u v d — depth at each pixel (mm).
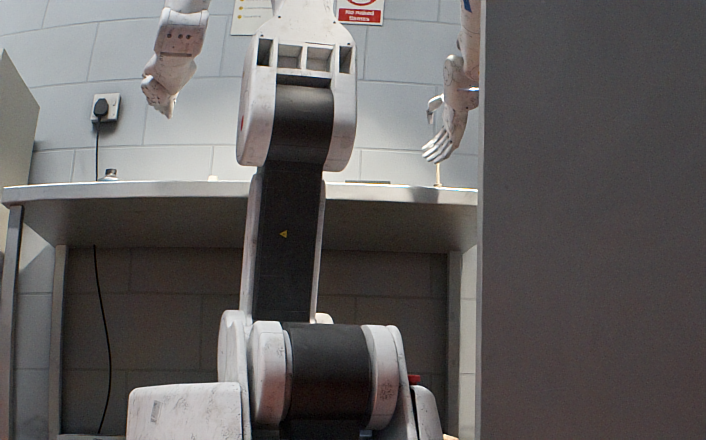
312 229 1578
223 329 1588
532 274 1009
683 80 1043
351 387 1258
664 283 1035
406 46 2663
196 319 2506
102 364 2432
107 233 2227
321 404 1250
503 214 1004
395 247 2582
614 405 1023
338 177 2612
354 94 1537
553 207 1013
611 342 1023
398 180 2657
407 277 2664
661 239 1035
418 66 2673
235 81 2529
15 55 2326
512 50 1007
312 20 1544
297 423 1256
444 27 2694
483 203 1000
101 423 2367
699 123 1045
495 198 1002
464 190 2042
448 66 1814
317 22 1548
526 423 1006
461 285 2705
